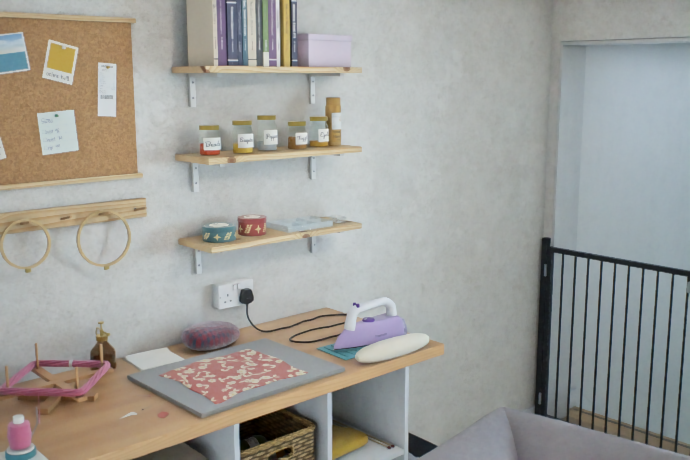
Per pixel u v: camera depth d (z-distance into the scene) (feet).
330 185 10.403
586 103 14.048
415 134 11.320
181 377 8.025
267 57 8.748
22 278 7.921
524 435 8.545
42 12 7.711
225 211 9.389
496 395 13.423
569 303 14.129
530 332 13.838
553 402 14.208
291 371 8.187
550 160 13.432
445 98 11.633
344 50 9.505
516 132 12.842
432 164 11.635
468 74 11.896
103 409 7.374
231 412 7.306
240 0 8.431
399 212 11.314
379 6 10.556
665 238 16.621
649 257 16.277
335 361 8.602
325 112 9.804
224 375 8.080
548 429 8.478
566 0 12.858
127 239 8.469
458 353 12.607
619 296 15.686
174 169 8.874
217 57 8.336
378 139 10.860
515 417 8.766
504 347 13.394
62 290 8.208
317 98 10.073
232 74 9.206
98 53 8.092
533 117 13.087
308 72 9.081
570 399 14.875
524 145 13.027
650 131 15.639
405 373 9.541
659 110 15.762
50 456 6.464
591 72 14.024
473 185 12.309
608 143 14.692
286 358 8.569
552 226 13.549
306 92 9.945
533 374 14.068
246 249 9.658
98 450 6.567
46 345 8.172
